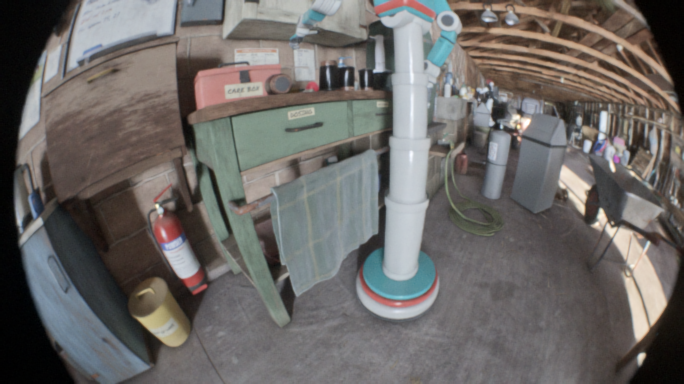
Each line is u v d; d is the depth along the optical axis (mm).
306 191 621
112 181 384
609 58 1054
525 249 1055
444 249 1193
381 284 821
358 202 859
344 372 586
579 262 783
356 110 838
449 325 727
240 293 926
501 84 11138
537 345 482
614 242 743
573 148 4135
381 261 948
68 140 181
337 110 755
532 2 1942
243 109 468
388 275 849
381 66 1056
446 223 1443
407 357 624
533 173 1369
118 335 276
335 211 754
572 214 1275
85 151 259
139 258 625
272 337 716
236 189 525
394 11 457
